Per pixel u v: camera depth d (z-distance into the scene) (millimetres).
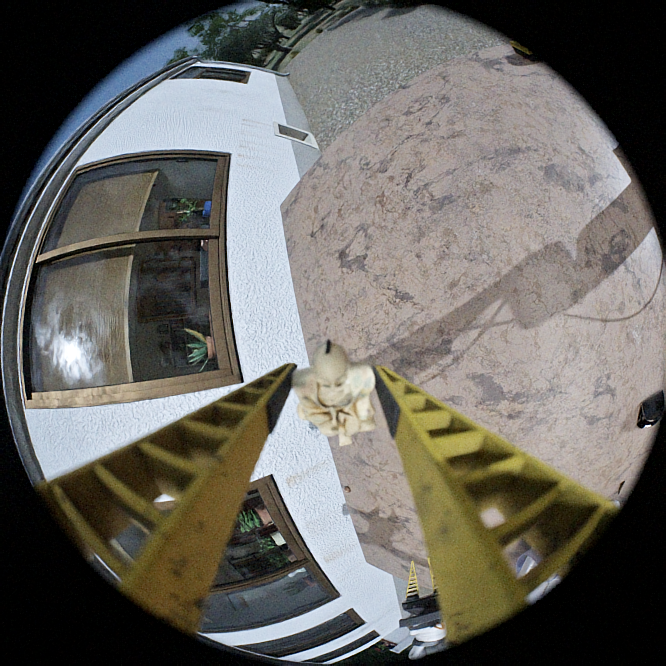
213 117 959
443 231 356
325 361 64
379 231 475
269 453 833
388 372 86
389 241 459
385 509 530
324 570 710
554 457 177
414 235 407
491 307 306
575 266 160
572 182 106
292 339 1056
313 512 848
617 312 89
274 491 790
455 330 367
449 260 358
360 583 765
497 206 257
